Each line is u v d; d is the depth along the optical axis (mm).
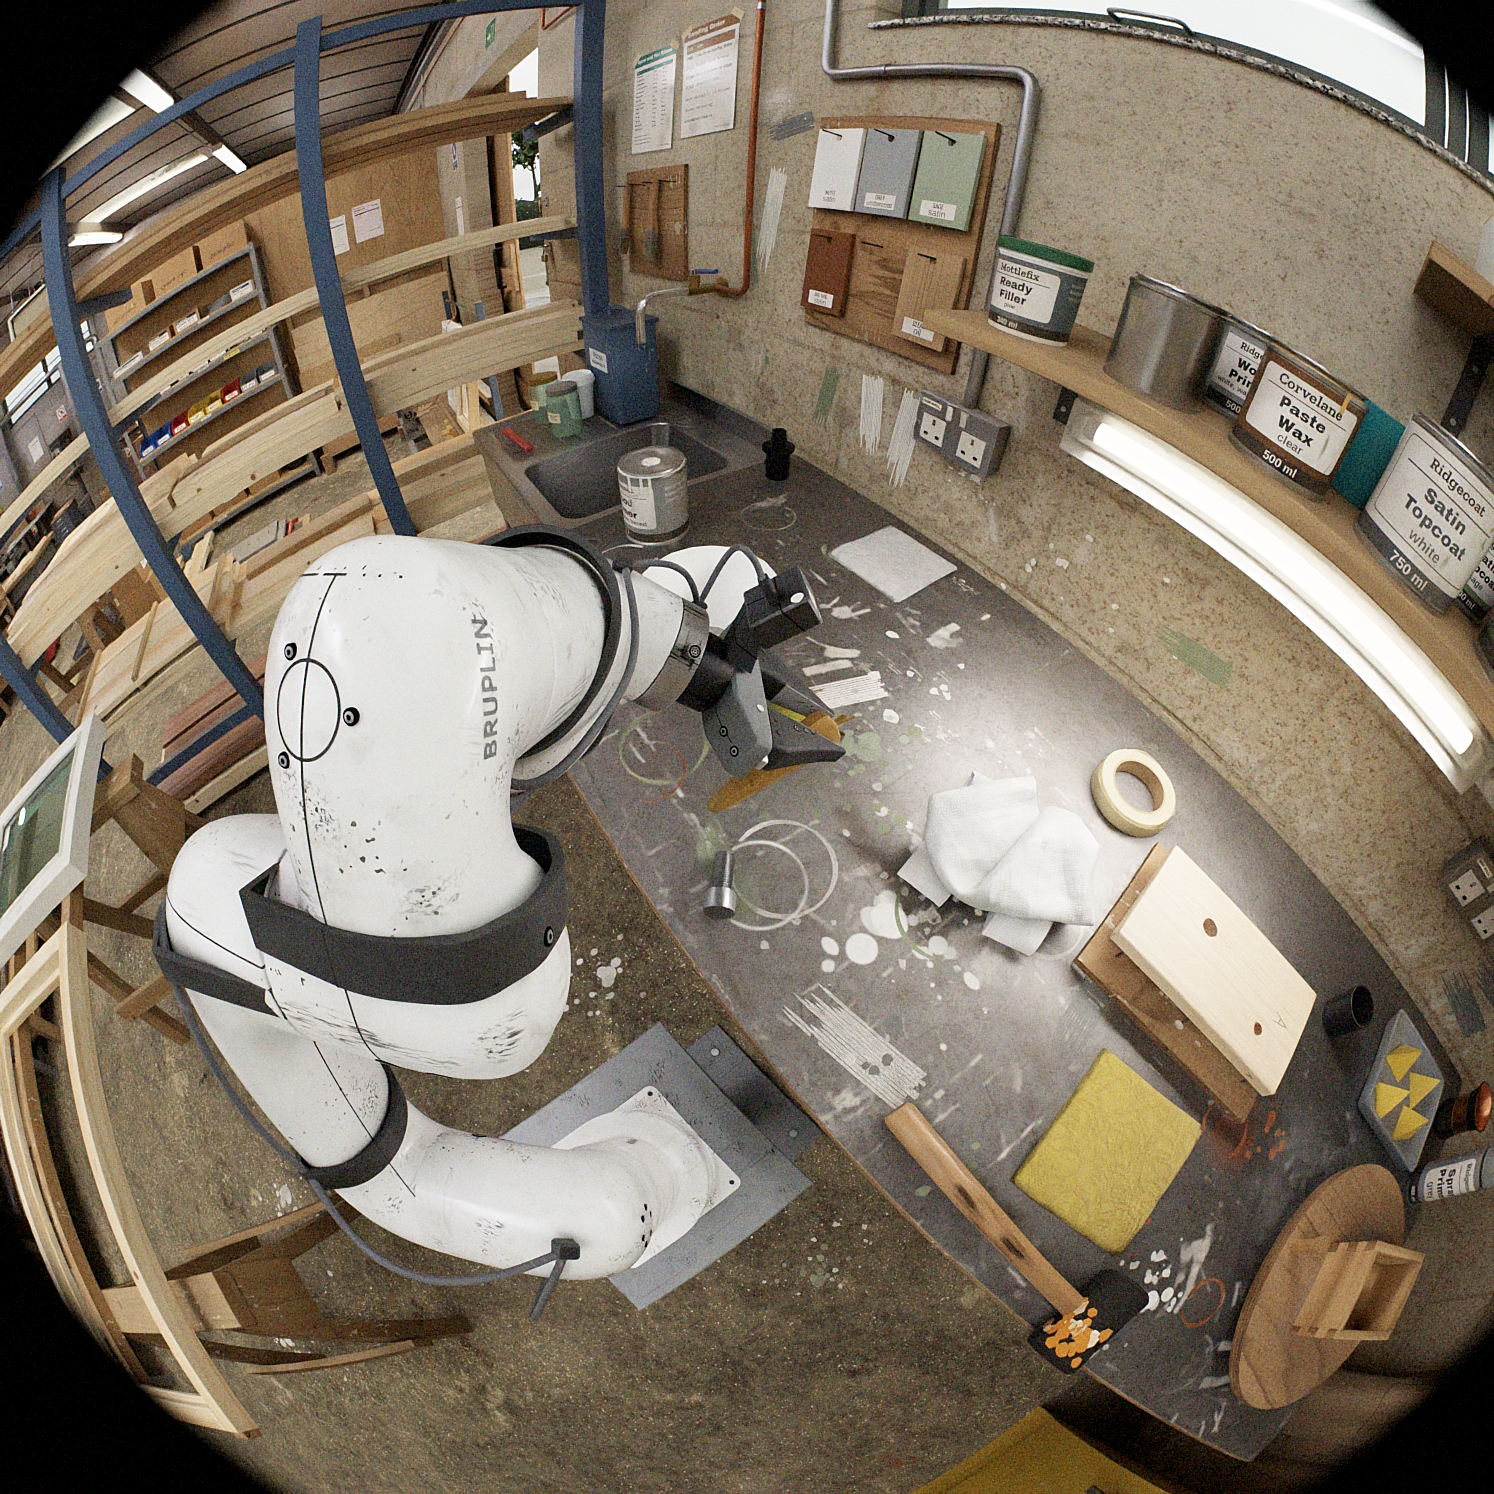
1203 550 560
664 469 787
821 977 499
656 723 665
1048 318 373
